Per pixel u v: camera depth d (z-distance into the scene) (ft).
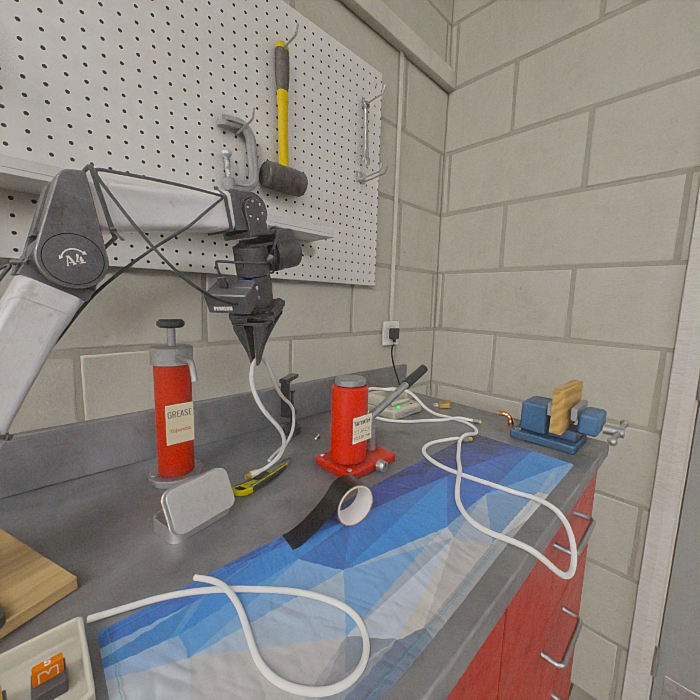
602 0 3.054
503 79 3.704
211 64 2.207
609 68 3.047
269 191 2.589
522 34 3.539
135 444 2.160
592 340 3.283
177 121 2.108
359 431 2.073
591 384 3.313
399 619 1.151
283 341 2.924
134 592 1.230
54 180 1.140
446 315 4.408
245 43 2.341
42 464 1.855
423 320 4.359
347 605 1.176
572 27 3.225
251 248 1.786
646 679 3.126
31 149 1.681
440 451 2.463
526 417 2.724
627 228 3.035
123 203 1.331
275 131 2.568
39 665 0.891
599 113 3.121
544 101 3.434
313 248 2.933
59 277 1.160
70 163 1.787
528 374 3.730
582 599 3.498
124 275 2.074
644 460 3.057
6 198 1.641
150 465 2.149
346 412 2.044
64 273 1.169
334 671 0.984
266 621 1.130
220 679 0.955
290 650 1.039
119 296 2.069
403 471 2.157
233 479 2.011
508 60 3.654
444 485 2.005
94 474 2.024
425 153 4.000
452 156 4.200
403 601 1.220
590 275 3.257
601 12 3.065
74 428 1.934
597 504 3.342
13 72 1.611
